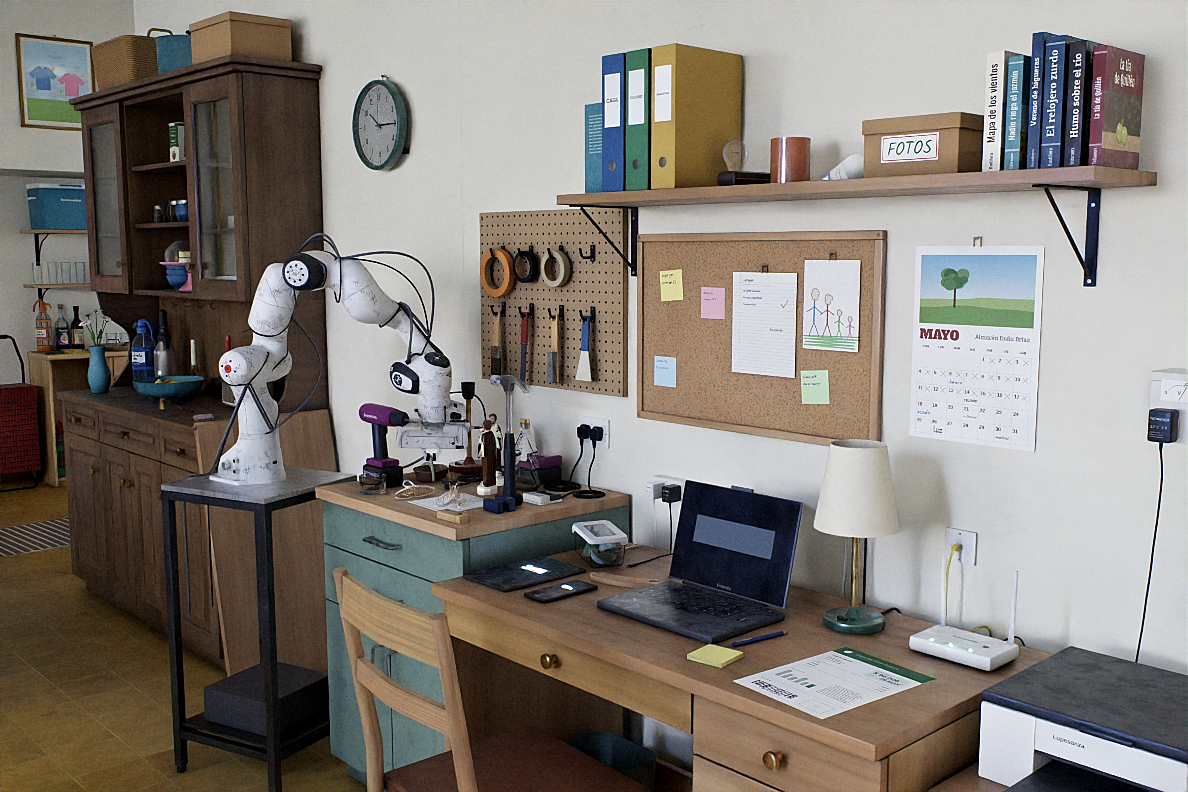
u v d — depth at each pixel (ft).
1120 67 6.395
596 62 10.063
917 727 6.119
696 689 6.752
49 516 21.713
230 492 10.352
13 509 22.305
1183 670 6.845
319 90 13.522
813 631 7.601
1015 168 6.688
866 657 7.110
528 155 10.845
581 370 10.278
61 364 25.461
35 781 10.875
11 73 22.129
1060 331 7.217
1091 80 6.412
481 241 11.378
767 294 8.827
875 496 7.389
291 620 13.255
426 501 9.851
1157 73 6.661
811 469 8.733
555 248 10.572
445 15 11.603
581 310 10.160
